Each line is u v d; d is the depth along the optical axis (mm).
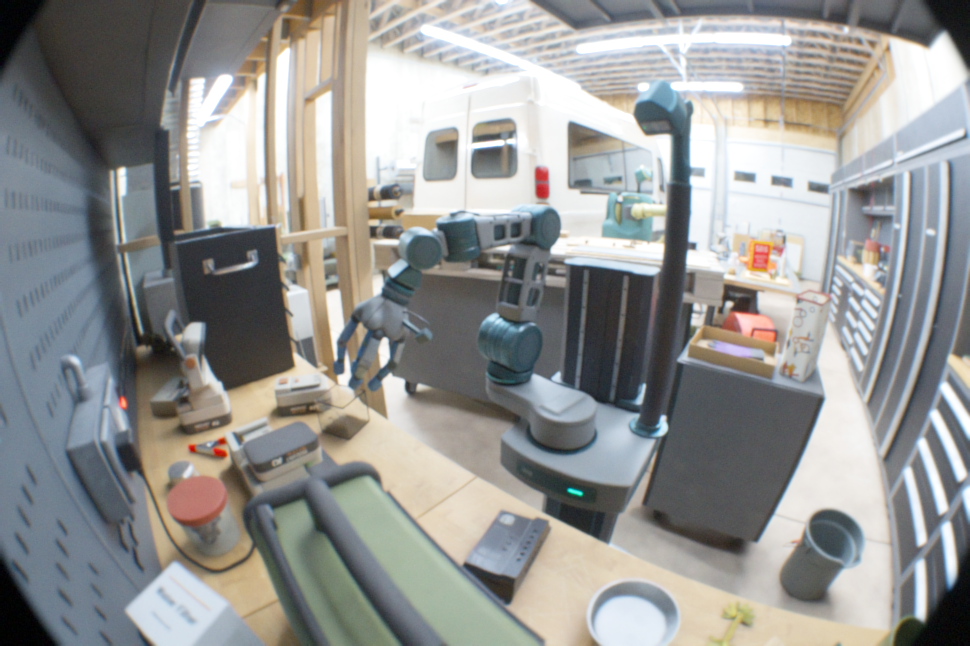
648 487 1454
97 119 405
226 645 159
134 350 995
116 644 102
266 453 485
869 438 1695
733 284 2793
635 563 425
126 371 694
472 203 3901
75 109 313
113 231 911
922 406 1027
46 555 85
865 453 1575
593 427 759
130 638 128
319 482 279
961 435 579
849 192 3525
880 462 1372
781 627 261
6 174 118
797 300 1018
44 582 65
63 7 94
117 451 265
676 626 293
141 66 306
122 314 880
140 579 234
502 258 2559
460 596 230
